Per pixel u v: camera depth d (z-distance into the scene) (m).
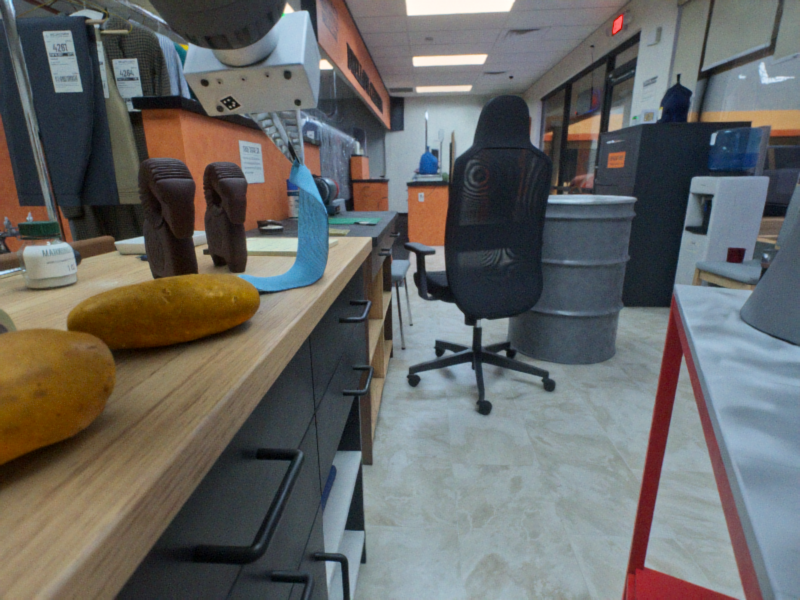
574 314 2.266
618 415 1.852
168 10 0.291
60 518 0.170
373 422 1.629
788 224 2.484
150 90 1.381
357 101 10.427
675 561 1.154
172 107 1.097
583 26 5.558
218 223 0.595
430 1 4.673
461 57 6.921
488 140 1.738
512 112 1.731
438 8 4.873
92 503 0.178
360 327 0.922
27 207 3.262
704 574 1.116
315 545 0.554
